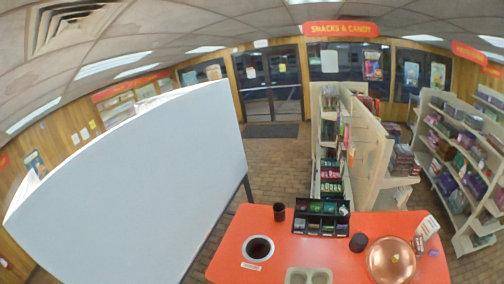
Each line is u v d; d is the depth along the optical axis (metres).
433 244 0.498
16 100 0.418
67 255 0.244
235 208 2.290
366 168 1.023
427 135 1.987
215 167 1.040
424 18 0.774
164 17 0.955
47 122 1.683
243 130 4.669
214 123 1.008
